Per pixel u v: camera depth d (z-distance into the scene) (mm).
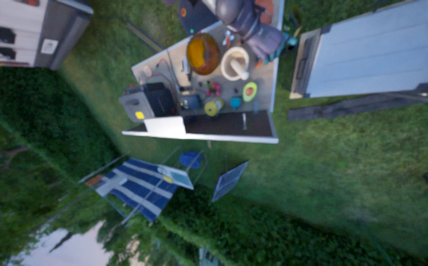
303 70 569
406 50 366
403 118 834
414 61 370
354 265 1309
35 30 1179
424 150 875
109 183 2496
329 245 1463
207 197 2492
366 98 851
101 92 2643
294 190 1662
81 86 2953
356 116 942
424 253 1285
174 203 2526
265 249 1571
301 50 594
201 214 2175
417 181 963
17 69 2472
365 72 426
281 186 1733
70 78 2982
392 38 365
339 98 928
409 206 1122
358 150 1053
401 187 1067
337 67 450
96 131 3670
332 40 420
